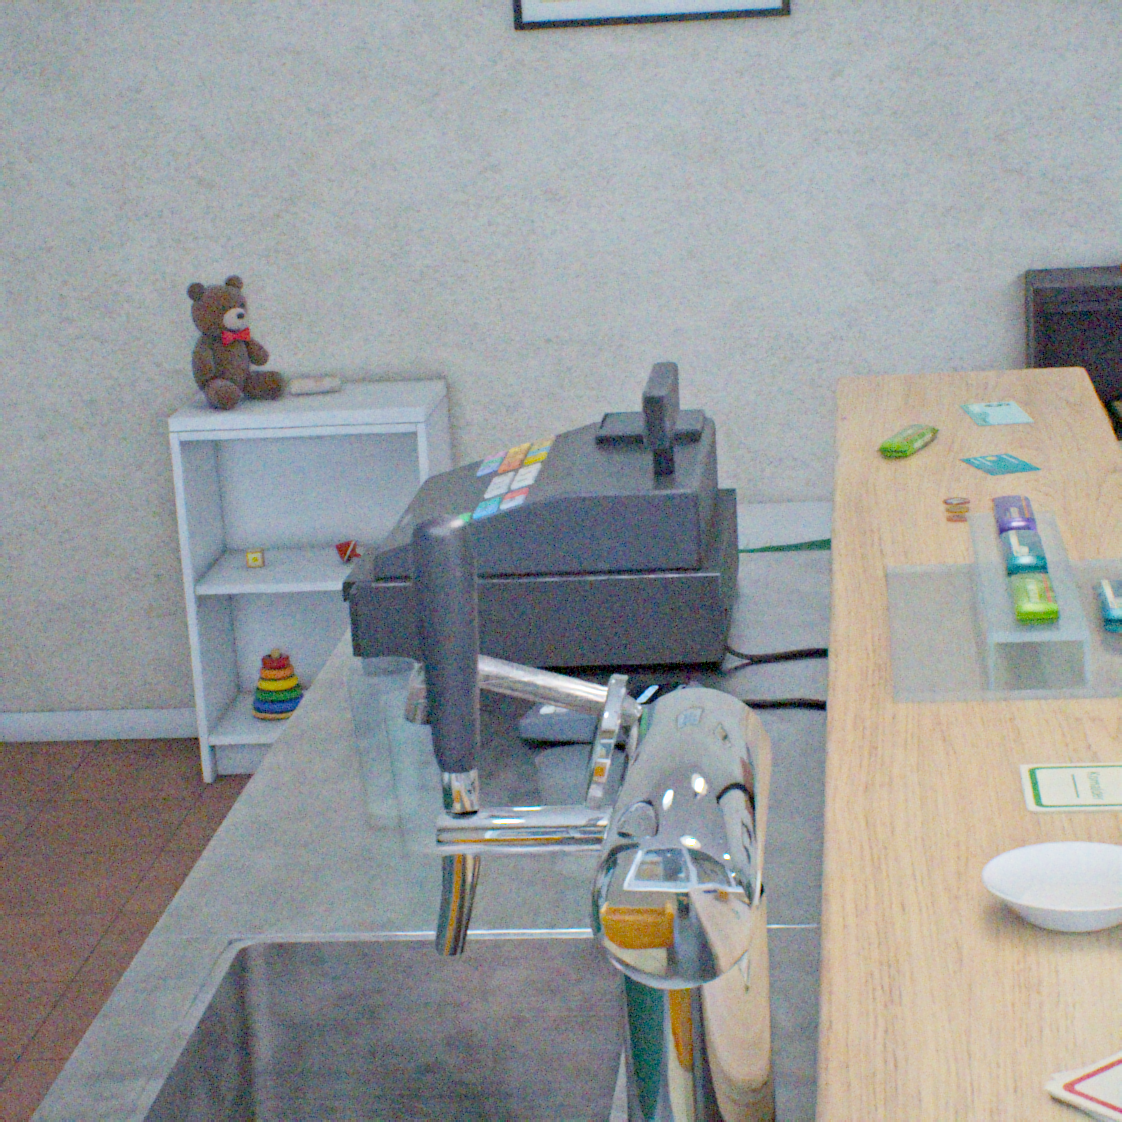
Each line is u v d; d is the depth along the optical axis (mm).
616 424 3102
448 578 1341
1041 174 5232
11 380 5546
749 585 3176
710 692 1471
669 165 5299
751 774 1386
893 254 5300
